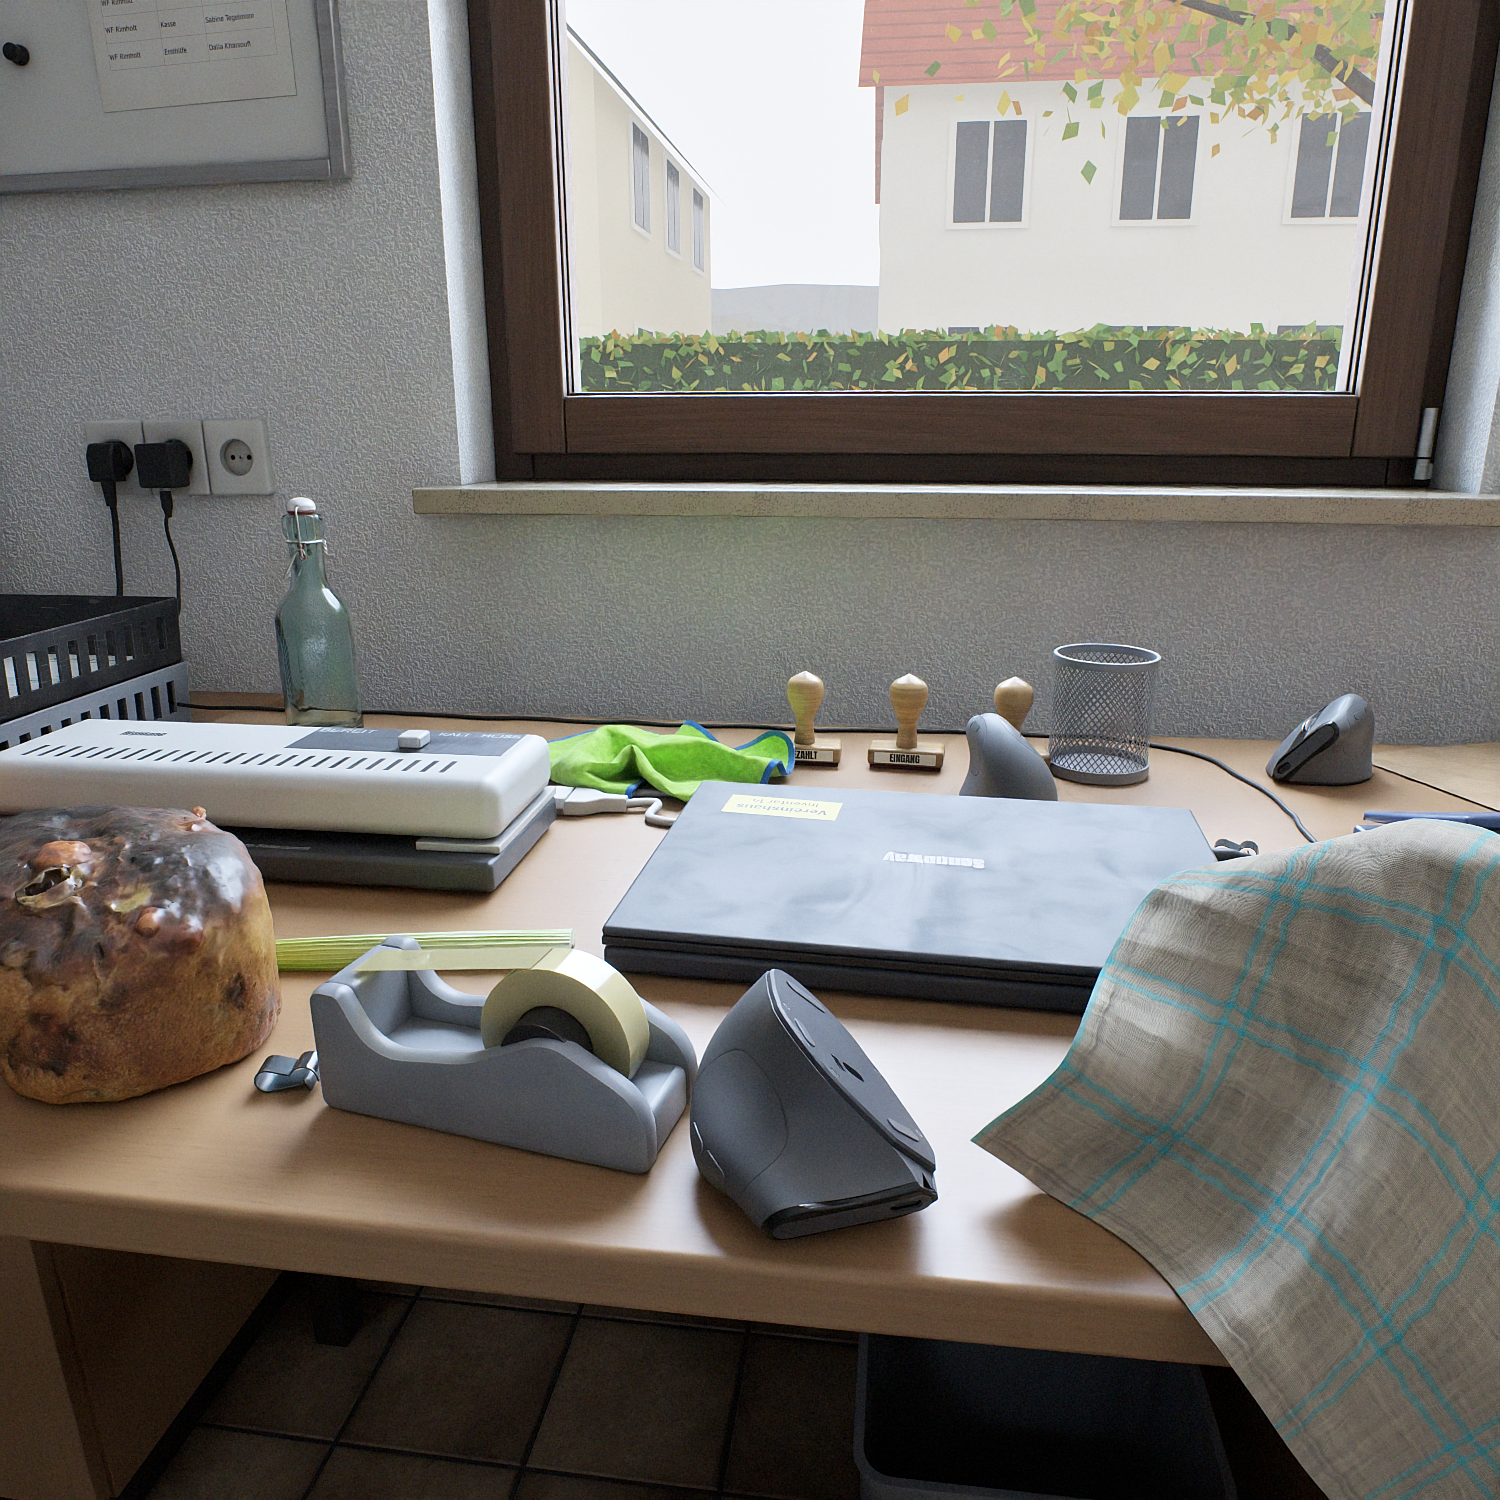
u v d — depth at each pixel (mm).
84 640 964
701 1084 425
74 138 1100
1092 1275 369
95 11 1061
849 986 546
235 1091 472
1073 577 1107
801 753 911
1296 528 1065
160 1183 414
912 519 1112
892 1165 379
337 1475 1095
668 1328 1279
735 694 1190
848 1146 382
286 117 1068
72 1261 941
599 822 789
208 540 1220
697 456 1221
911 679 890
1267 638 1099
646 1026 442
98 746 728
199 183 1098
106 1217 408
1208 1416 817
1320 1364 344
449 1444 1131
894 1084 477
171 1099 466
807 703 899
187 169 1090
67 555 1248
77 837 504
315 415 1163
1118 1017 405
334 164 1070
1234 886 424
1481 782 867
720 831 684
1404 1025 372
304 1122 451
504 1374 1216
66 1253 934
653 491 1079
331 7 1030
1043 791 779
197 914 466
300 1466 1104
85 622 964
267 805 679
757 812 714
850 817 706
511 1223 394
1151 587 1100
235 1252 405
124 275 1146
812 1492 1079
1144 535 1086
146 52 1066
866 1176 379
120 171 1099
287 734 755
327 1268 401
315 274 1120
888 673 1161
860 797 741
